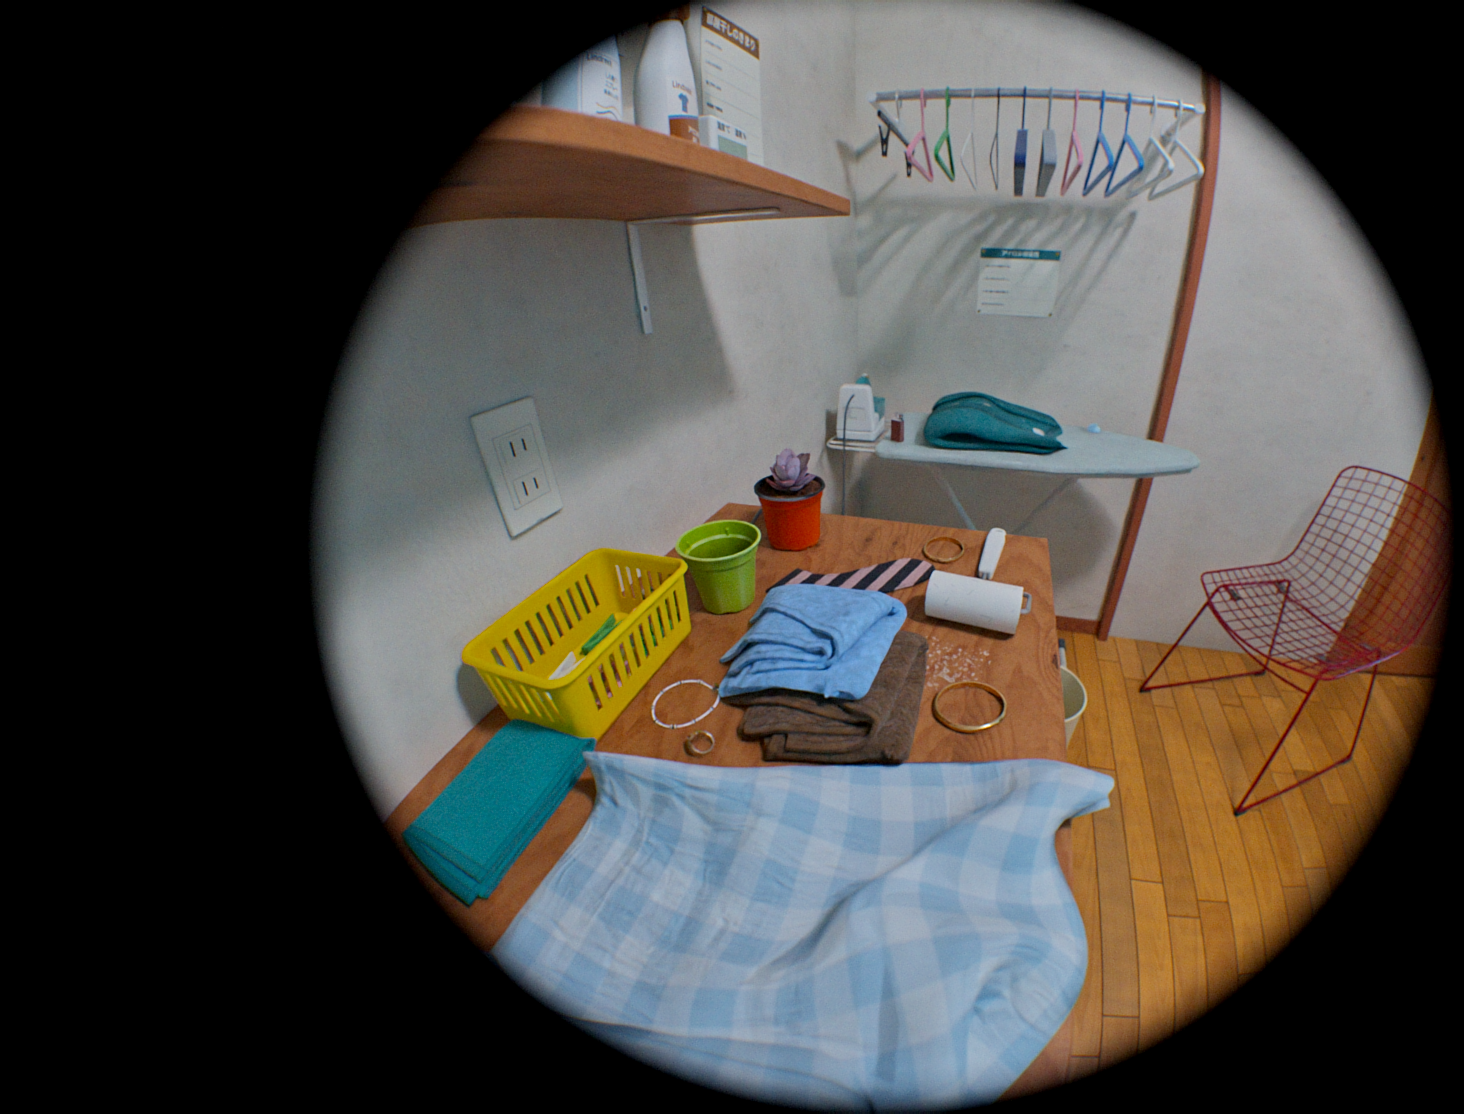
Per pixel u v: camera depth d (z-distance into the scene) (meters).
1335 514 1.361
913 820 0.356
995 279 1.305
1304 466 1.325
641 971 0.257
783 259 0.930
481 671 0.383
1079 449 1.163
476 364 0.388
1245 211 1.075
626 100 0.478
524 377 0.439
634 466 0.613
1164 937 0.900
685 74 0.391
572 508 0.522
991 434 1.105
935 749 0.416
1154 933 0.910
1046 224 1.212
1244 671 1.581
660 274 0.603
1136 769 1.272
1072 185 1.154
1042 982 0.249
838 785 0.373
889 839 0.344
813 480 0.722
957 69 1.080
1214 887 0.980
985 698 0.466
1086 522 1.577
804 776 0.366
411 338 0.325
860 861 0.328
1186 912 0.940
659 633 0.479
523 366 0.435
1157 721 1.414
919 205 1.260
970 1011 0.220
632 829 0.339
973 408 1.137
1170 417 1.365
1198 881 0.997
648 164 0.255
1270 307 1.164
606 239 0.505
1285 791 1.163
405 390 0.329
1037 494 1.572
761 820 0.323
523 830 0.324
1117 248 1.198
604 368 0.539
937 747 0.418
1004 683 0.483
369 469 0.310
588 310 0.501
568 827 0.343
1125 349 1.311
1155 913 0.947
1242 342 1.223
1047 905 0.294
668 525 0.697
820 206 0.494
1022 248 1.254
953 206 1.243
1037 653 0.520
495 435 0.411
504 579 0.446
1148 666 1.618
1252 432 1.323
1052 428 1.249
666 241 0.602
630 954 0.268
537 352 0.448
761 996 0.236
